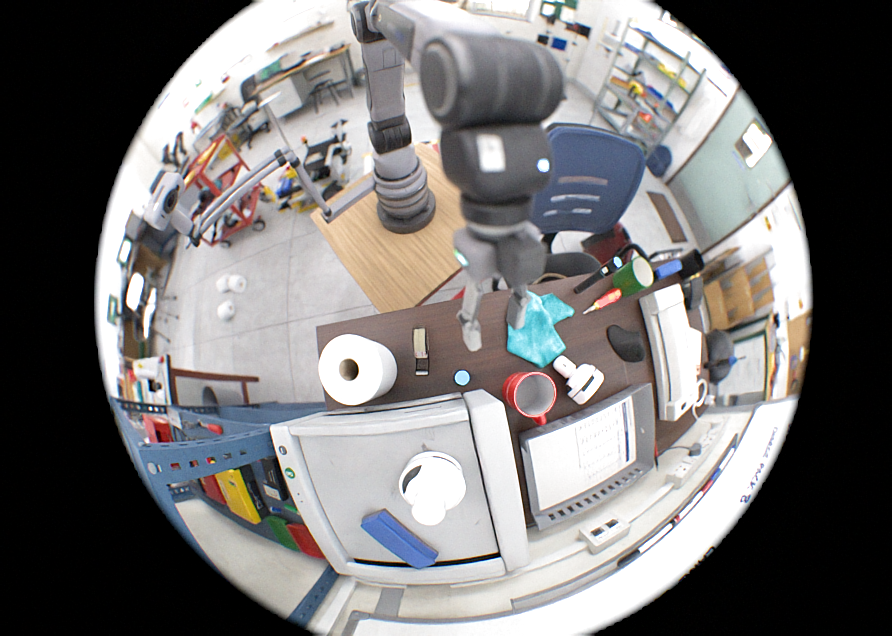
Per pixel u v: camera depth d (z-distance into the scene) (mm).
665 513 176
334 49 1288
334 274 1323
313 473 255
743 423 178
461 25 62
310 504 221
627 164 512
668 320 441
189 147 1226
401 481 226
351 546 213
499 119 88
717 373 447
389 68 231
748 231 703
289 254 1359
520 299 209
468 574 186
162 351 1055
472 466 271
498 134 92
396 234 775
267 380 1130
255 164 1673
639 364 479
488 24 65
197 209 941
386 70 233
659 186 1691
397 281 730
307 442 269
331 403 447
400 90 304
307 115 1892
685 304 510
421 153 888
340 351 369
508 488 245
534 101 78
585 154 519
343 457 268
